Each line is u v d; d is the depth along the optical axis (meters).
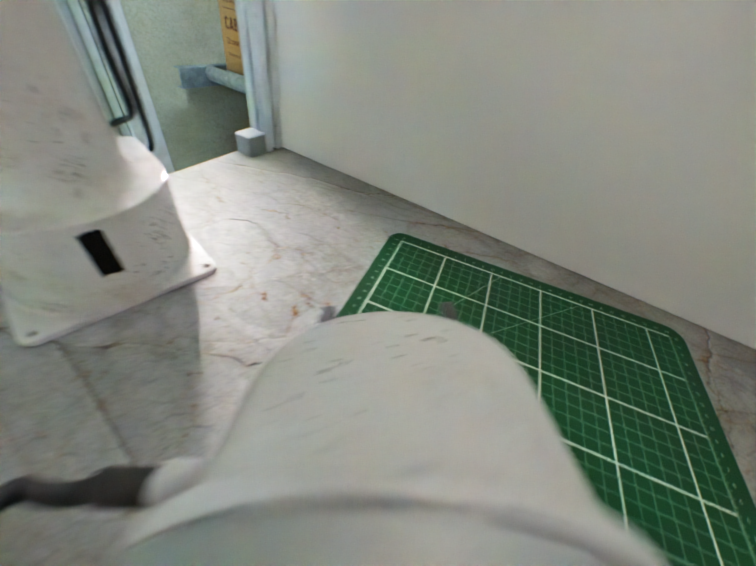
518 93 0.286
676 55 0.226
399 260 0.318
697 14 0.212
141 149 0.256
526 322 0.282
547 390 0.235
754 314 0.287
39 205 0.184
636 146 0.265
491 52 0.280
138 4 1.033
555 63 0.262
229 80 1.108
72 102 0.173
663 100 0.242
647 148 0.262
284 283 0.276
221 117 1.459
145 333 0.223
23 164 0.170
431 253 0.334
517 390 0.062
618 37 0.236
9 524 0.145
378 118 0.369
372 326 0.071
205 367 0.212
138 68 1.095
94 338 0.215
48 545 0.142
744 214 0.254
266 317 0.248
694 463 0.211
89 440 0.173
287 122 0.441
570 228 0.327
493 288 0.308
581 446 0.208
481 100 0.305
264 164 0.425
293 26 0.360
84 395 0.189
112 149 0.205
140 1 1.034
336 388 0.055
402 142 0.370
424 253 0.332
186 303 0.247
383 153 0.391
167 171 1.342
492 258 0.347
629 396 0.241
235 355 0.221
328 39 0.348
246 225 0.327
